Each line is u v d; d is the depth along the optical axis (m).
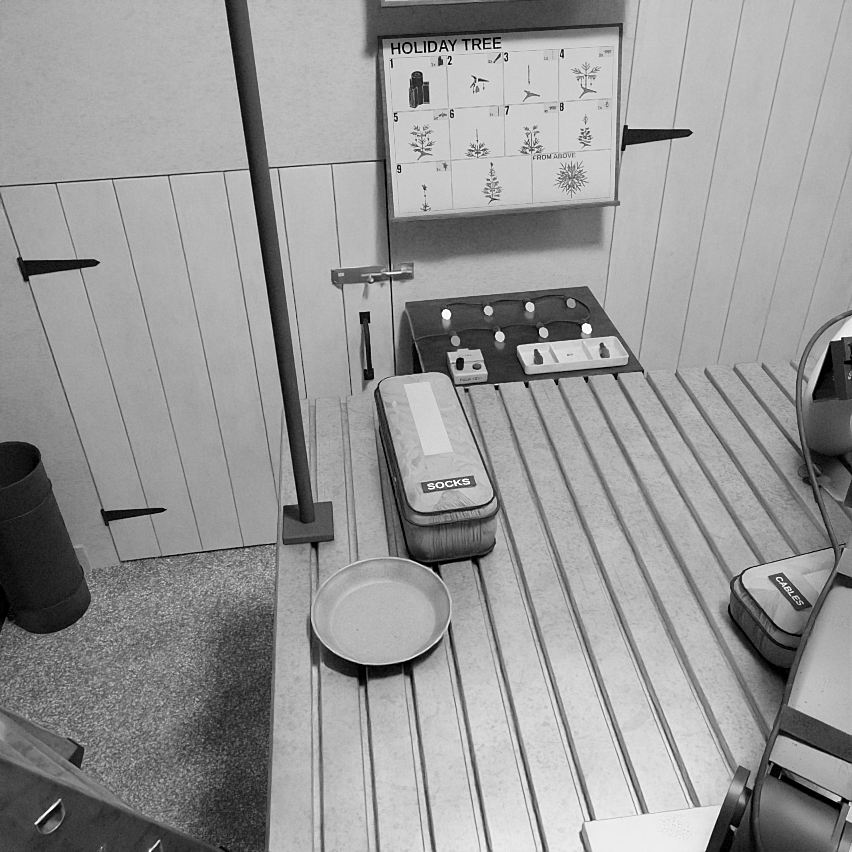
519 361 1.530
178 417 1.834
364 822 0.714
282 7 1.400
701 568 0.946
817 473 1.067
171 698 1.736
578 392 1.239
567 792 0.733
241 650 1.833
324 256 1.668
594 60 1.497
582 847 0.693
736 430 1.155
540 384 1.259
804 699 0.578
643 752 0.762
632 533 0.994
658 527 1.019
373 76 1.484
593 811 0.719
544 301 1.717
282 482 1.084
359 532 1.005
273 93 1.476
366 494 1.062
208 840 1.492
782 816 0.547
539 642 0.881
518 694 0.815
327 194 1.597
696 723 0.785
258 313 1.719
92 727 1.684
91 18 1.368
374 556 0.972
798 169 1.711
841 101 1.641
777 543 0.976
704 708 0.812
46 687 1.764
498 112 1.507
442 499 0.920
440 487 0.933
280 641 0.874
